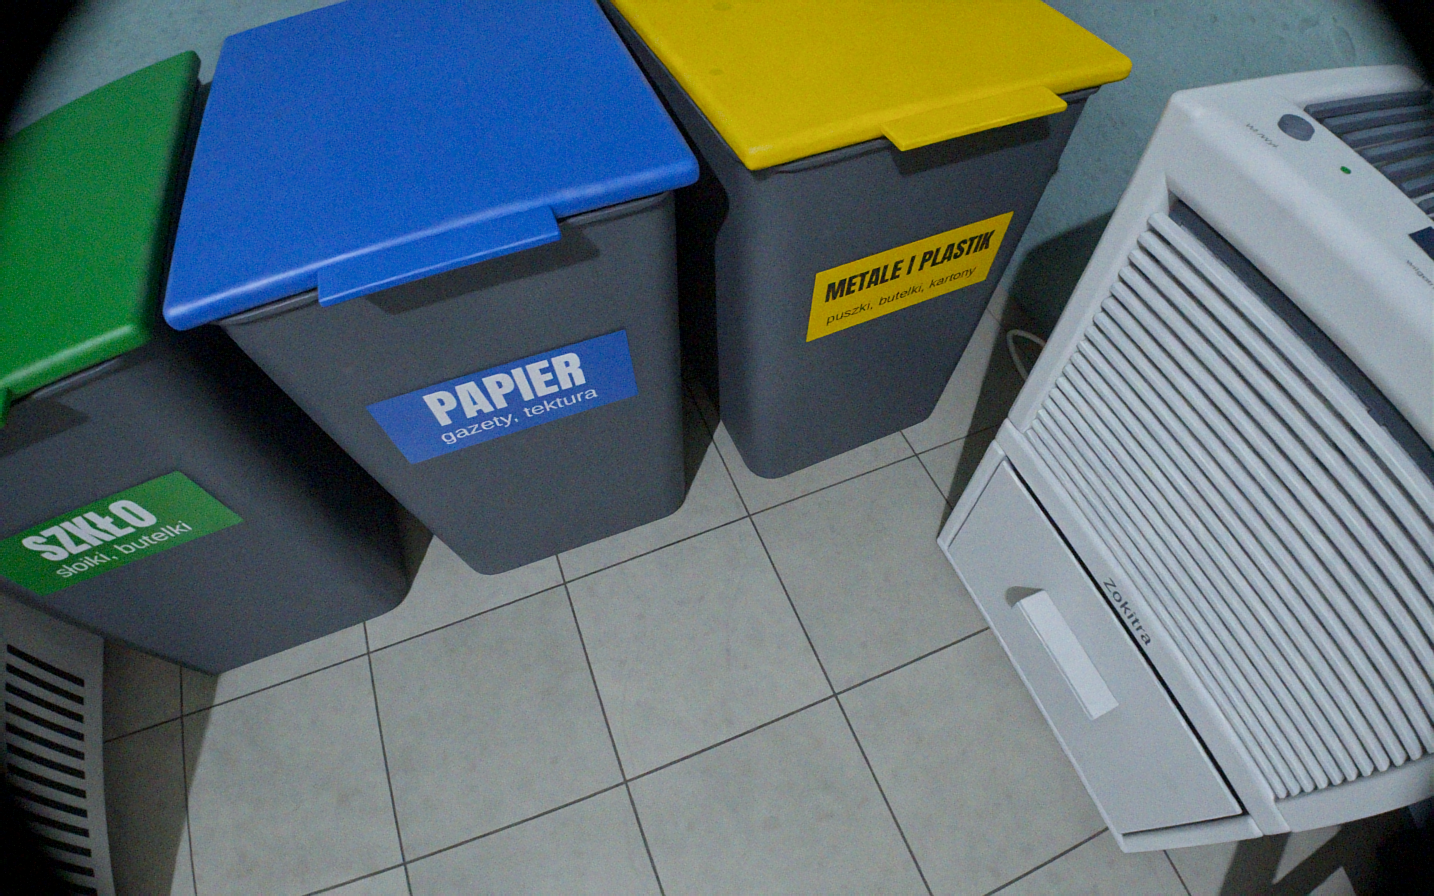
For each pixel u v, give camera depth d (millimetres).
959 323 621
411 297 367
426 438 467
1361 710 290
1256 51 473
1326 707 304
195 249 332
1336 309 247
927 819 560
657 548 702
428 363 412
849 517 717
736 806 570
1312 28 421
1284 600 315
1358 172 254
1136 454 387
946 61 410
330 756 593
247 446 424
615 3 481
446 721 611
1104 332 396
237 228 339
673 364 513
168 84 440
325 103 405
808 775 582
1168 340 339
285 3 510
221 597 526
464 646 649
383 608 653
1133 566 425
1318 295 253
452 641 652
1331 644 297
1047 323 837
